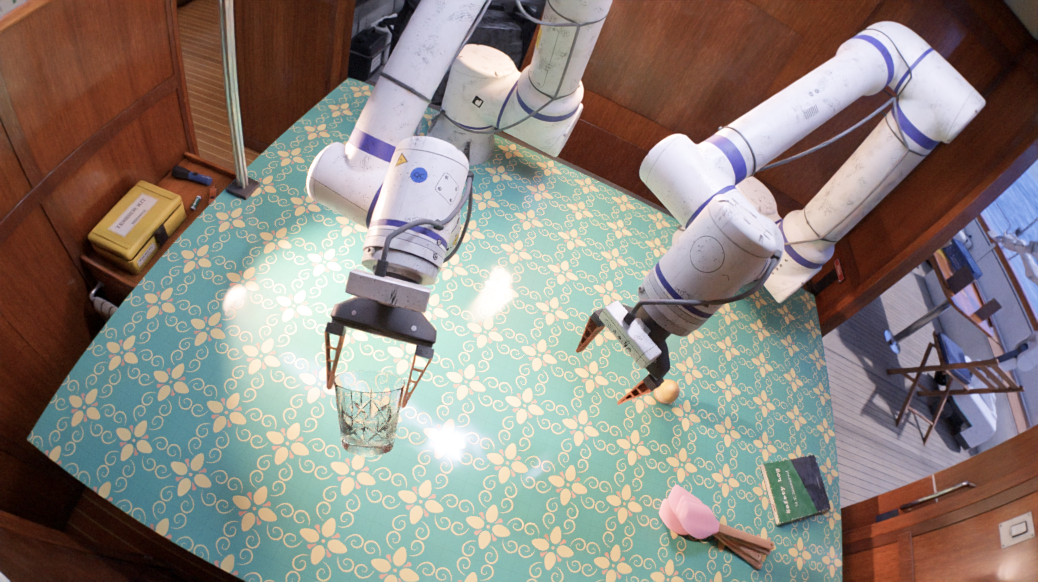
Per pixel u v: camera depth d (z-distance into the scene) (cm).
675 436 100.1
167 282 81.4
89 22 65.4
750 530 92.1
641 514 87.3
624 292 119.6
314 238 98.9
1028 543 59.3
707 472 97.3
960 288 243.5
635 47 136.6
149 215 98.3
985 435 255.0
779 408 115.2
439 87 217.0
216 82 238.1
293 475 71.7
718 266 51.5
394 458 79.2
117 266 96.5
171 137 111.3
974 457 88.5
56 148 72.3
